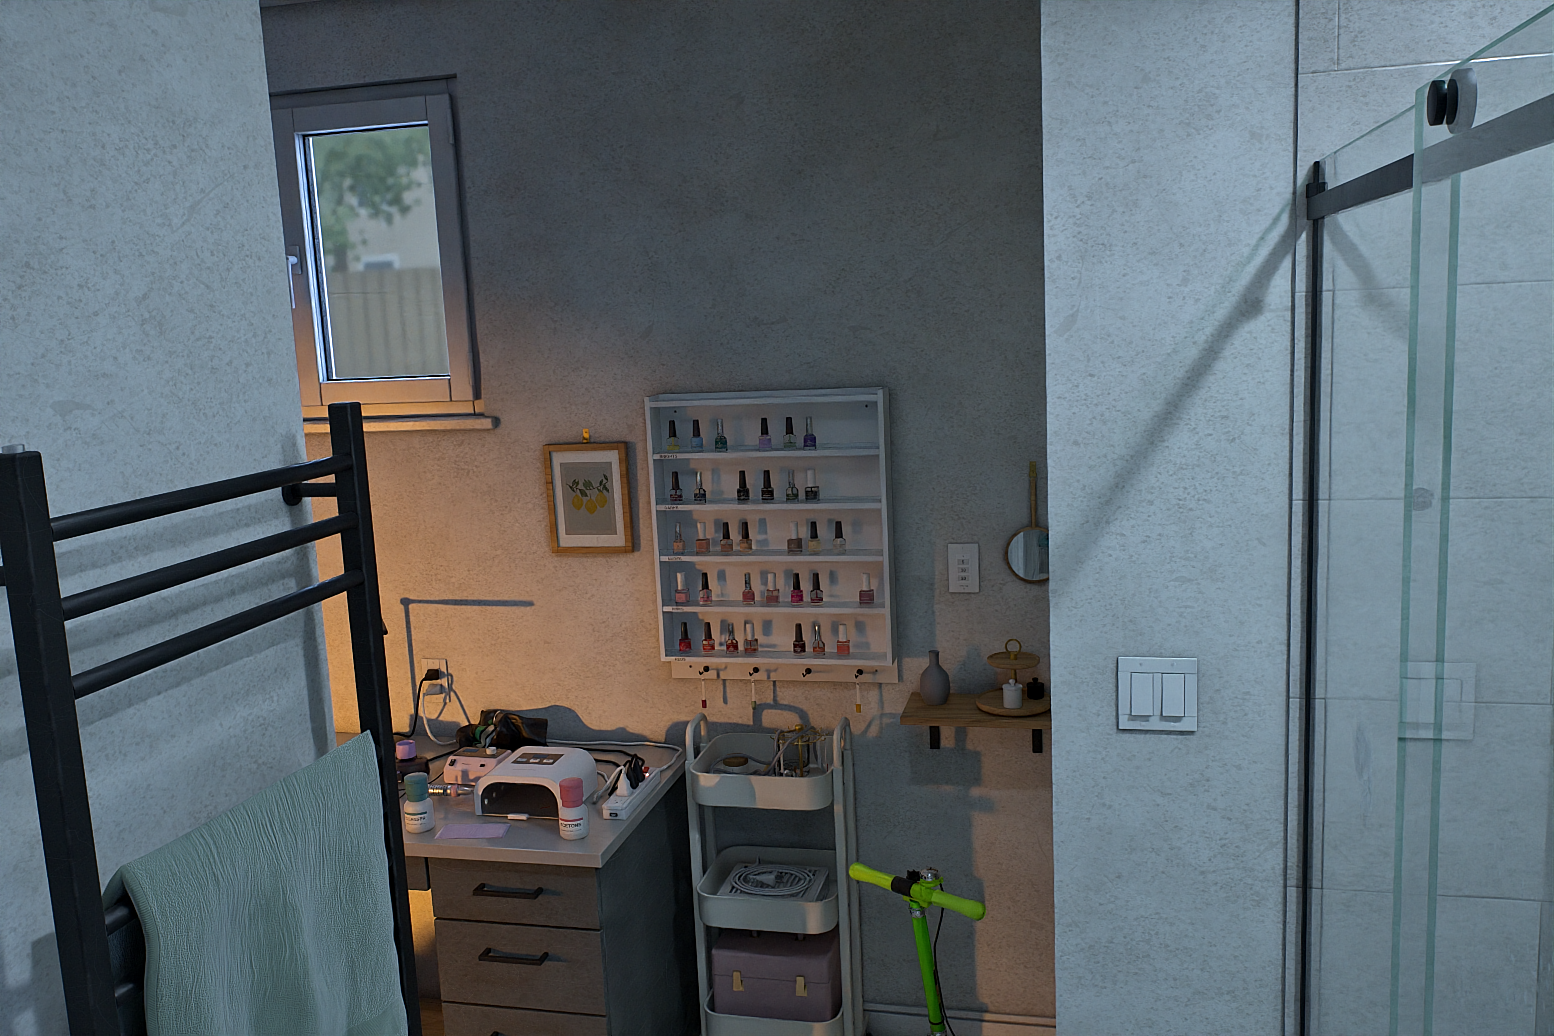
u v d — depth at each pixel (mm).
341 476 1573
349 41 3190
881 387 3001
